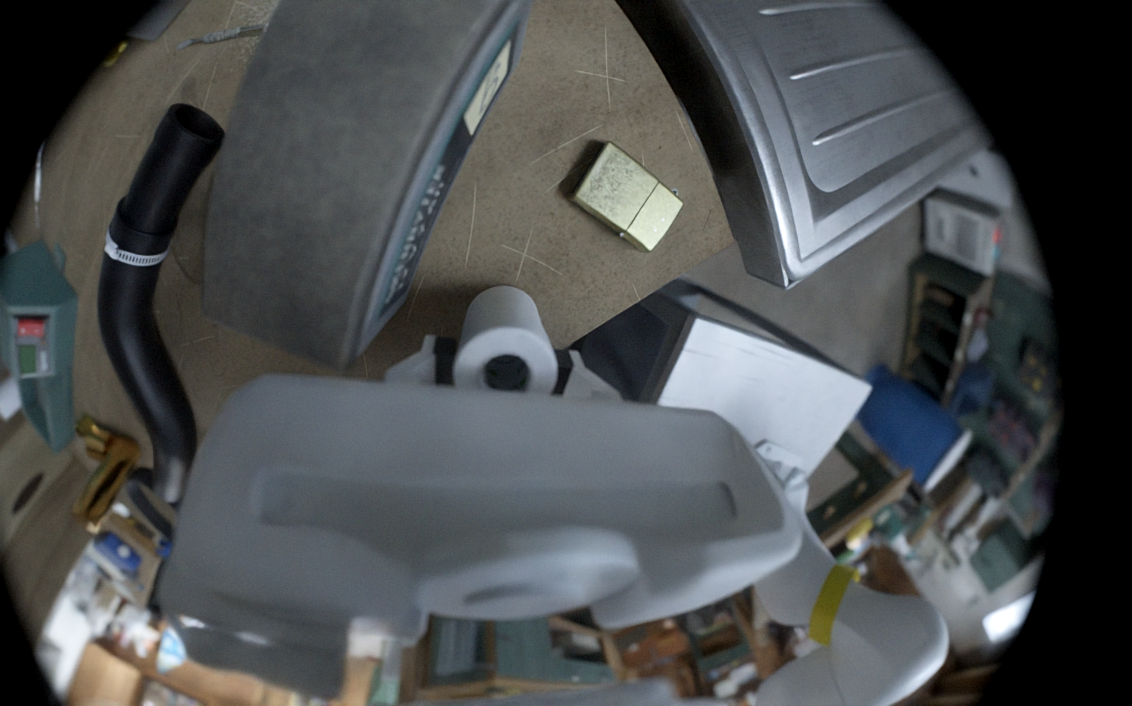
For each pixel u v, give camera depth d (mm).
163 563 1284
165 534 278
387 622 54
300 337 92
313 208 70
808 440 417
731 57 88
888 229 854
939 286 918
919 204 736
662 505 87
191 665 1832
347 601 52
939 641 98
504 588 65
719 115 120
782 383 341
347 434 81
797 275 161
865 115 92
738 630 3088
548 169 143
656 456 98
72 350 136
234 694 2037
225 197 62
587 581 68
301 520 63
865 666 151
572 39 101
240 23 61
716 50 87
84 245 98
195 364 180
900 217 805
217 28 56
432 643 1413
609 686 70
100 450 175
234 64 77
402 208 82
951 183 418
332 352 96
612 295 187
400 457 80
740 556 64
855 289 1053
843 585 222
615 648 3366
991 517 769
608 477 89
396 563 60
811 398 363
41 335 85
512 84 115
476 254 167
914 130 84
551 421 101
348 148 62
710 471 98
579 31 98
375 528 67
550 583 66
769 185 129
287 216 70
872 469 792
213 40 59
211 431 70
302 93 51
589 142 135
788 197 133
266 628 51
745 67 91
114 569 393
